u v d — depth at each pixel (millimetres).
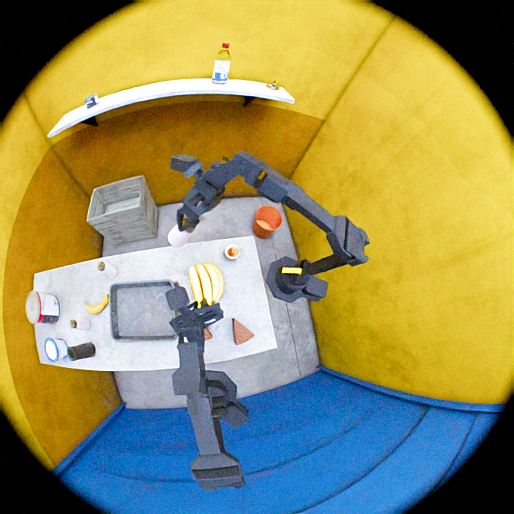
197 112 779
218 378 596
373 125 614
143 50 249
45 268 557
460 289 369
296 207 319
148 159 1020
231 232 1724
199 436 216
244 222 1788
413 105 326
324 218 337
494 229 178
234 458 201
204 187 317
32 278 431
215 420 386
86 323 490
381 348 835
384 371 783
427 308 546
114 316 544
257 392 1359
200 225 1670
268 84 605
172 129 848
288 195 300
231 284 723
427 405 391
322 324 1490
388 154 610
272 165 1441
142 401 1079
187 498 218
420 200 522
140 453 462
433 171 404
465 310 335
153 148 942
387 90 400
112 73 286
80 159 687
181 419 957
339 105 764
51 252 622
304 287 755
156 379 1189
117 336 528
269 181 266
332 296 1324
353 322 1099
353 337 1098
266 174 284
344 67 474
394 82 329
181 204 1683
